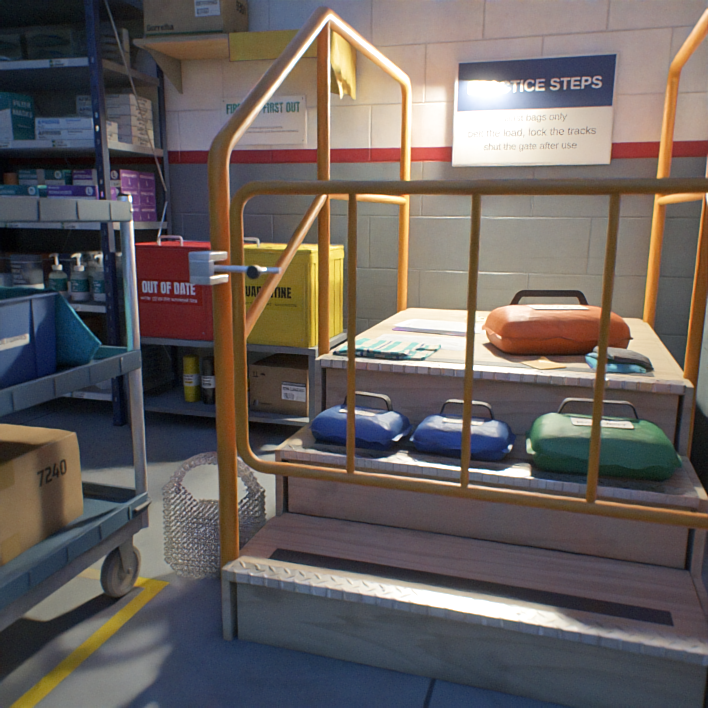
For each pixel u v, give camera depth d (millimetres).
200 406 2877
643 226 2634
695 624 1258
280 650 1438
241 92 2990
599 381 1150
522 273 2794
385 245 2934
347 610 1382
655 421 1681
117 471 2417
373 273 2973
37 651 1432
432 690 1322
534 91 2637
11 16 3023
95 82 2650
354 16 2794
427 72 2754
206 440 2752
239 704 1281
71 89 3175
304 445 1679
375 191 1194
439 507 1584
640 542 1468
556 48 2605
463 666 1331
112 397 2904
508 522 1543
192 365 2901
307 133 2940
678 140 2547
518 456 1625
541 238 2747
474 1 2656
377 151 2869
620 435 1494
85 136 2733
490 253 2815
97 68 2640
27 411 3131
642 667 1229
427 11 2711
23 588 1262
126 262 1505
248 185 1260
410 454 1629
